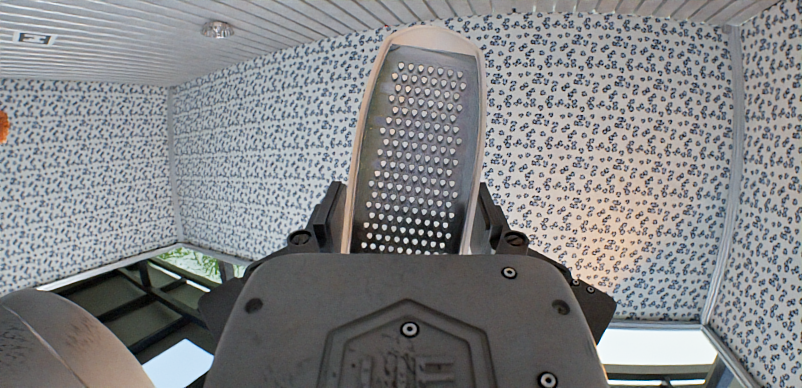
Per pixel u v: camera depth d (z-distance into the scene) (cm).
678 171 51.8
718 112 46.0
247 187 94.6
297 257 8.8
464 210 14.4
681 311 54.7
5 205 47.6
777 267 31.7
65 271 67.1
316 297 7.6
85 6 31.9
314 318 7.0
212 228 106.2
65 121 65.5
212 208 104.1
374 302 7.5
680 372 176.1
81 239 73.8
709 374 130.0
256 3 50.2
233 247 102.8
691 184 51.0
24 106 50.7
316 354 6.1
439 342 6.6
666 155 52.4
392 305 7.5
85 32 40.5
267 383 5.5
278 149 87.0
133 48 57.3
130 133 91.1
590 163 58.8
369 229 14.4
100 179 80.8
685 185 51.6
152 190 102.8
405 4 58.2
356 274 8.3
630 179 56.1
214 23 54.4
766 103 34.8
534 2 54.4
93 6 33.0
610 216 58.8
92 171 77.5
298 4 53.5
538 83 59.9
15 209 50.8
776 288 31.1
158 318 283.0
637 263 57.8
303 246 11.4
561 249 63.8
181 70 85.5
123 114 87.1
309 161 83.5
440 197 14.3
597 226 60.2
